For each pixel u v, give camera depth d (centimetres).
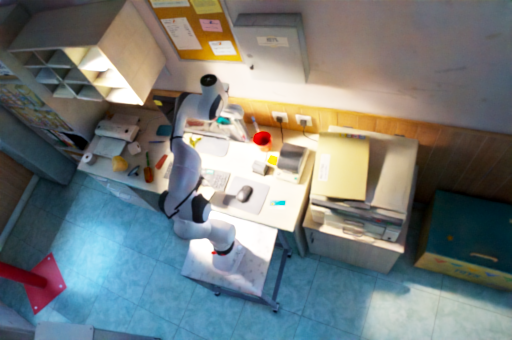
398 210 135.4
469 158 149.6
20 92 238.0
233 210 193.5
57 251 330.1
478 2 89.4
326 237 186.4
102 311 279.6
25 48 179.6
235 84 188.3
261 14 134.4
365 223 154.2
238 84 187.1
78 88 209.4
